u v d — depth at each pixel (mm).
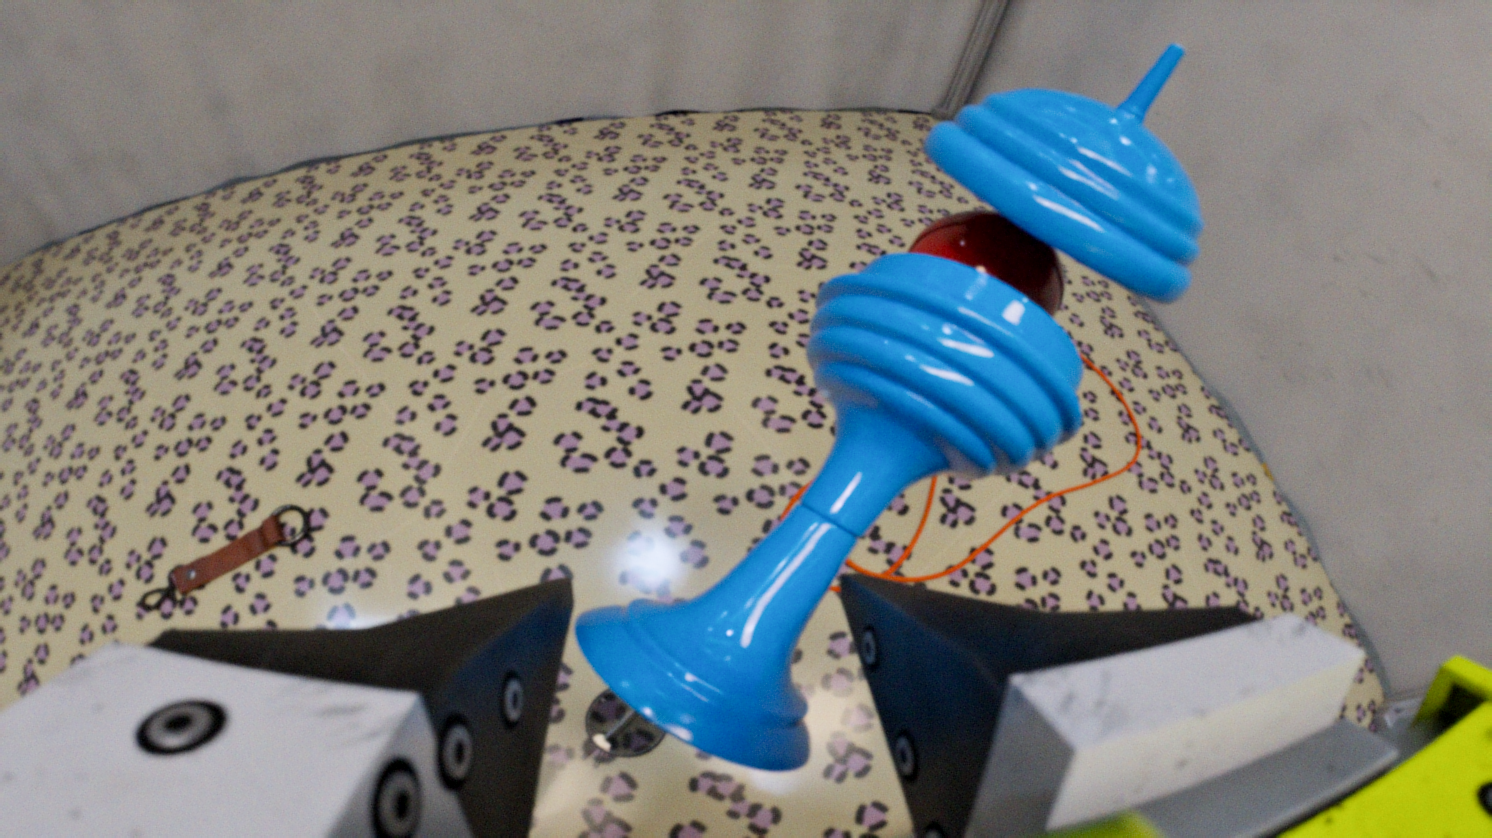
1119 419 490
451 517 355
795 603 99
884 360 93
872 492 103
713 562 367
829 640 347
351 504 346
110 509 297
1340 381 402
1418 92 251
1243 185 447
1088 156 78
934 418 93
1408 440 343
